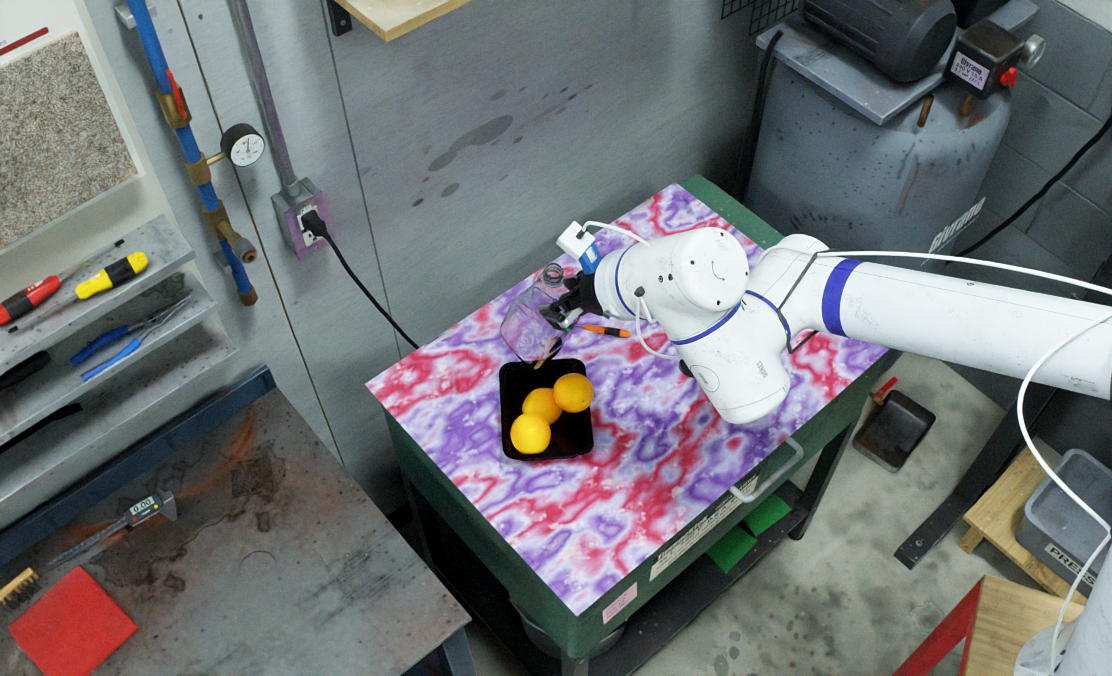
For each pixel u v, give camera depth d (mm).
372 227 1699
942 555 2486
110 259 1270
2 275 1193
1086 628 1022
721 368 1183
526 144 1852
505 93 1716
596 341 1773
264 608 1478
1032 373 976
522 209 1980
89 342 1328
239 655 1431
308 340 1772
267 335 1684
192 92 1267
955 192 1947
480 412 1680
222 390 1691
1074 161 1990
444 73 1579
